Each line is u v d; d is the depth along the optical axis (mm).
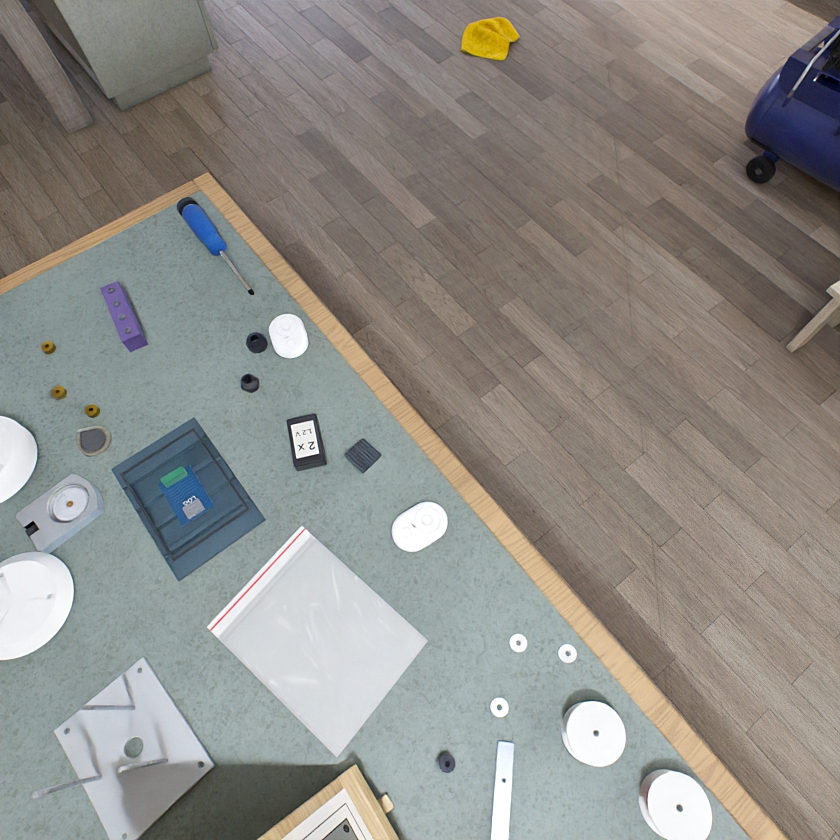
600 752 529
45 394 710
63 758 552
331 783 516
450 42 2136
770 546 1373
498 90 2027
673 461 1461
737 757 1197
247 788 540
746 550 1370
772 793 1173
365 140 1929
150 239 809
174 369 724
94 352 734
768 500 1419
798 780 1183
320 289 1682
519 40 2140
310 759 550
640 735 557
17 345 739
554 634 595
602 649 589
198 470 658
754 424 1502
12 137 1938
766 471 1450
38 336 744
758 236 1757
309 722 563
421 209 1806
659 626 1301
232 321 753
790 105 1640
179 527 637
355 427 690
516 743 555
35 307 763
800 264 1713
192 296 769
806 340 1553
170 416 697
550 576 619
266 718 564
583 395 1538
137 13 1811
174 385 714
